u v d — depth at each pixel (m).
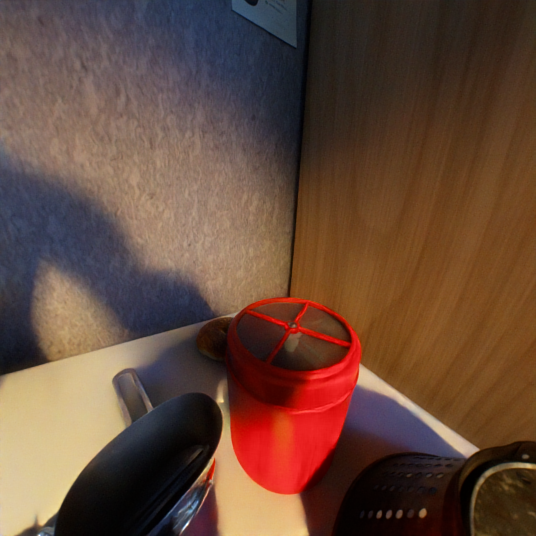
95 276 0.271
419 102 0.211
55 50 0.186
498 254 0.177
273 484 0.118
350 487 0.122
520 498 0.068
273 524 0.106
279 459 0.106
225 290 0.416
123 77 0.224
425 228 0.228
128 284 0.301
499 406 0.188
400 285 0.265
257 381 0.093
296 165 0.426
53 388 0.185
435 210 0.217
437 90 0.196
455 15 0.172
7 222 0.204
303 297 0.469
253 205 0.393
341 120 0.305
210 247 0.366
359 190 0.299
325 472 0.132
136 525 0.097
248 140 0.345
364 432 0.161
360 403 0.189
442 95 0.193
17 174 0.198
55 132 0.205
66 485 0.116
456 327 0.214
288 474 0.112
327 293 0.396
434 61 0.193
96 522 0.088
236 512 0.111
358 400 0.192
